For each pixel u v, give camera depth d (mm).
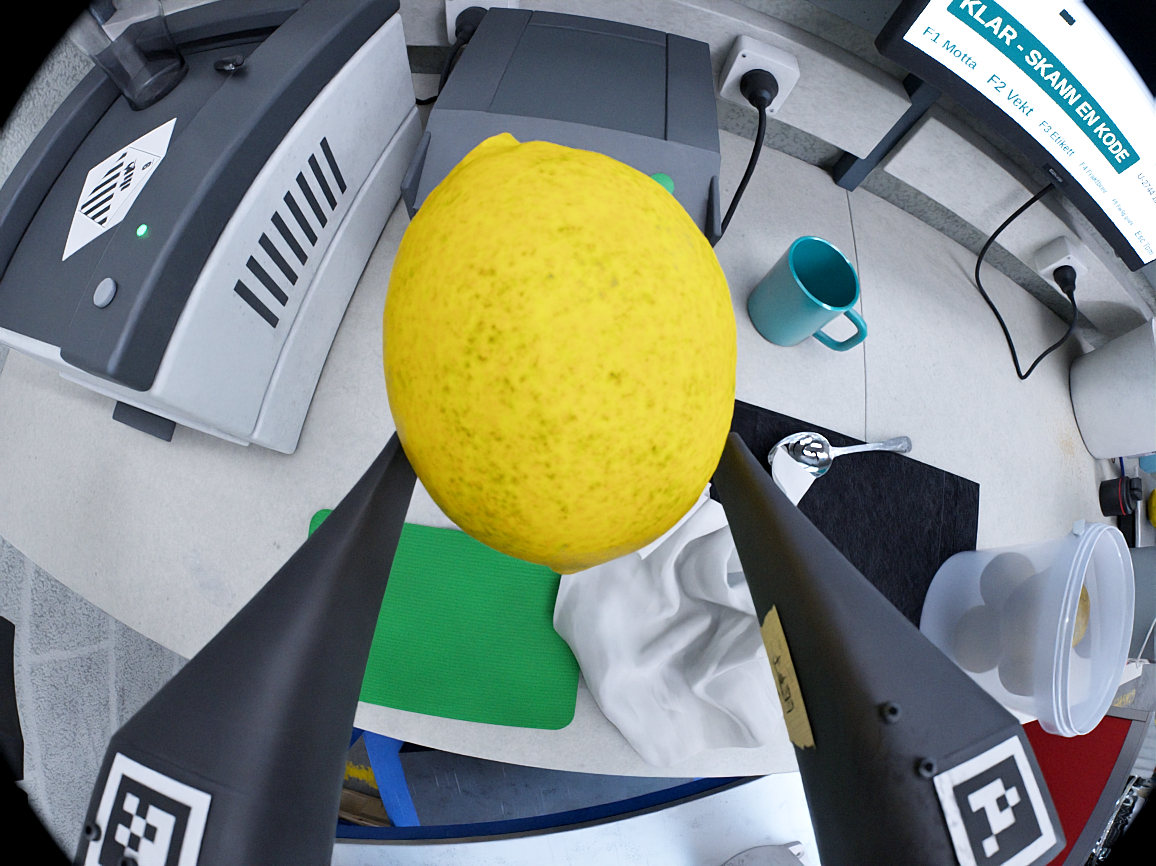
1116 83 133
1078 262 378
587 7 333
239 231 206
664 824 441
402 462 96
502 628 349
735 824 449
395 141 354
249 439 291
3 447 283
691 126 267
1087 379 492
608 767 339
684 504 85
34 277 164
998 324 521
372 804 977
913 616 399
